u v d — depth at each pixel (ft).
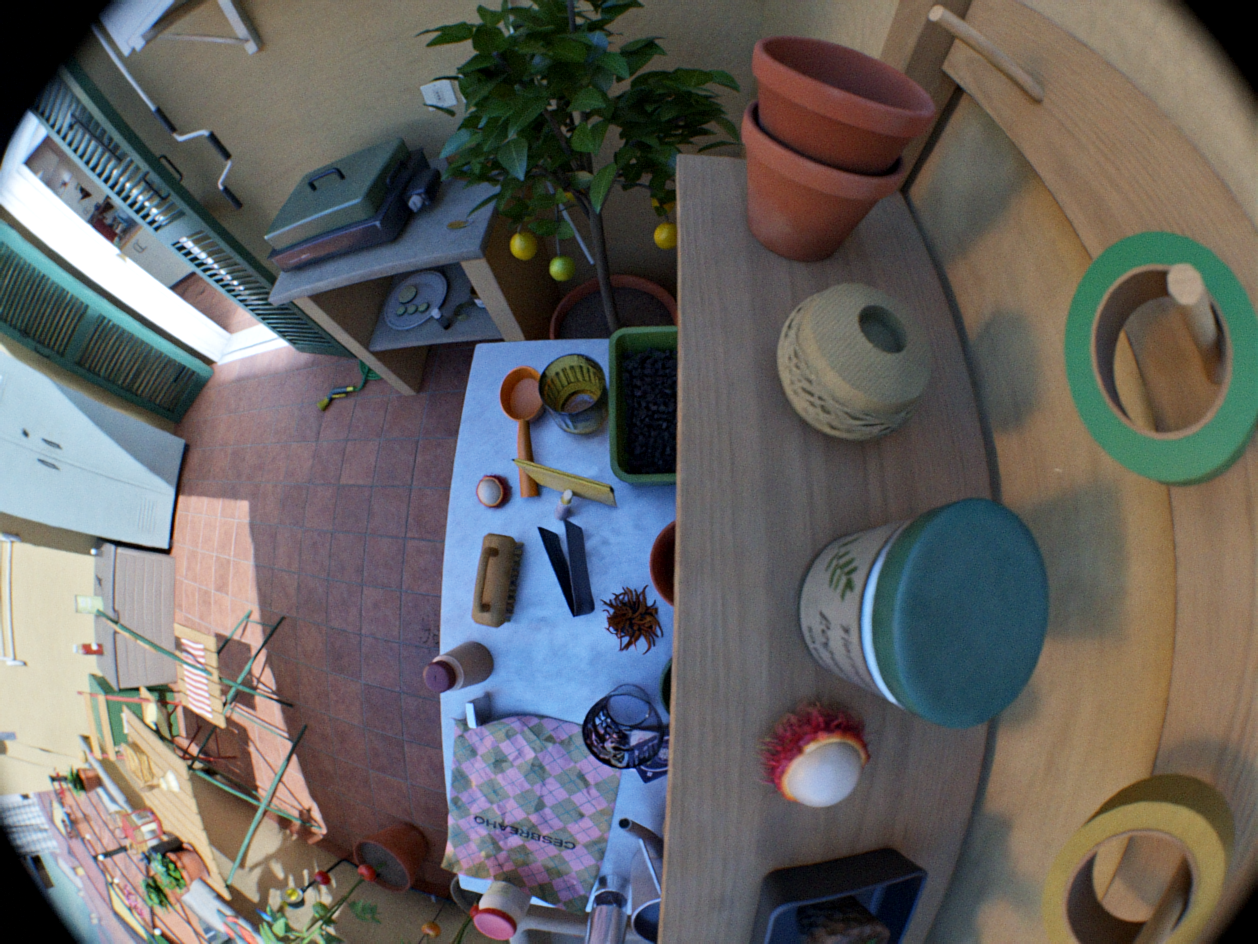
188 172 1.526
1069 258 0.367
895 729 0.532
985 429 0.665
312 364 5.173
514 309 3.392
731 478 0.624
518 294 3.446
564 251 4.205
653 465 1.745
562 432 1.890
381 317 3.844
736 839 0.500
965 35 0.197
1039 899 0.229
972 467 0.624
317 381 5.096
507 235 2.966
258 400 5.083
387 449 4.823
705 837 0.502
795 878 0.440
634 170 2.049
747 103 2.288
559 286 4.844
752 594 0.587
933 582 0.316
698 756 0.535
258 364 5.253
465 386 4.986
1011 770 0.448
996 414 0.628
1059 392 0.454
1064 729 0.362
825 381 0.495
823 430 0.567
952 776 0.503
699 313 0.687
